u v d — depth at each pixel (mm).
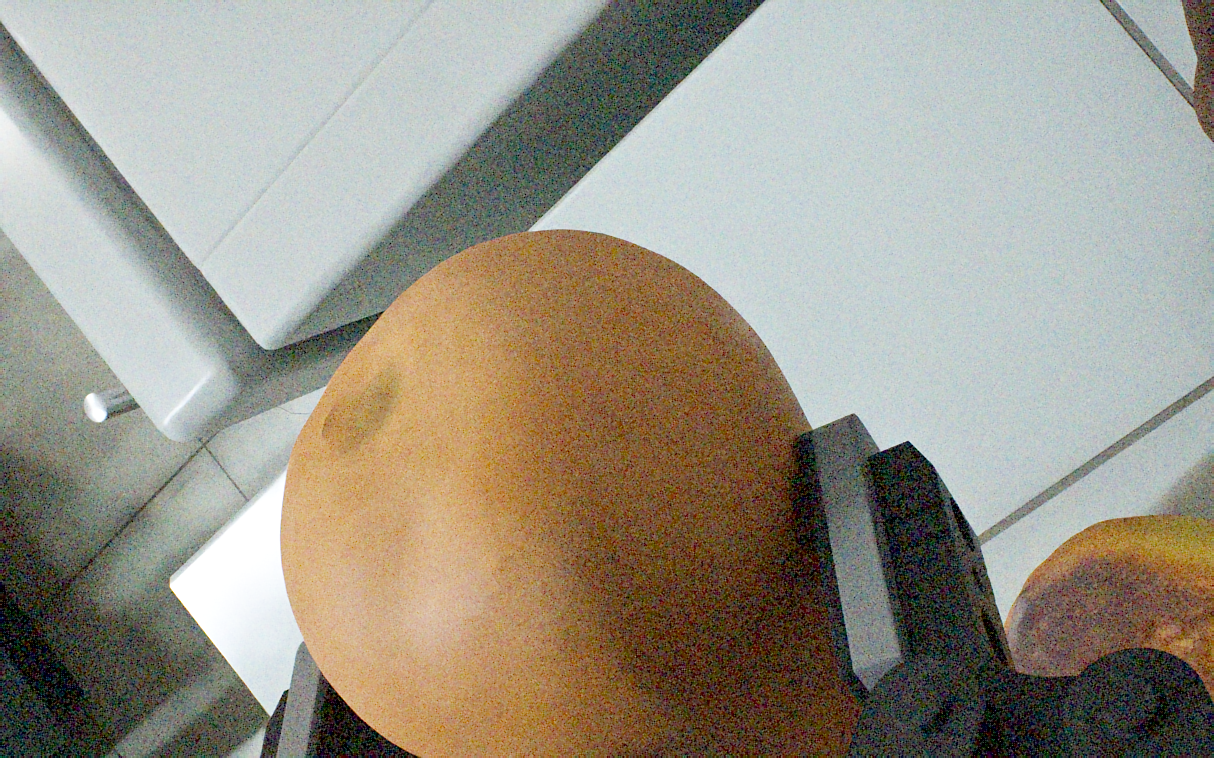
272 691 504
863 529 149
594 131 524
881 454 160
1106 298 364
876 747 129
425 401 154
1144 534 341
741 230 397
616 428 146
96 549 1638
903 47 369
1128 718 116
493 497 145
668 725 157
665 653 150
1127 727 116
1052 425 377
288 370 515
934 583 144
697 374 153
